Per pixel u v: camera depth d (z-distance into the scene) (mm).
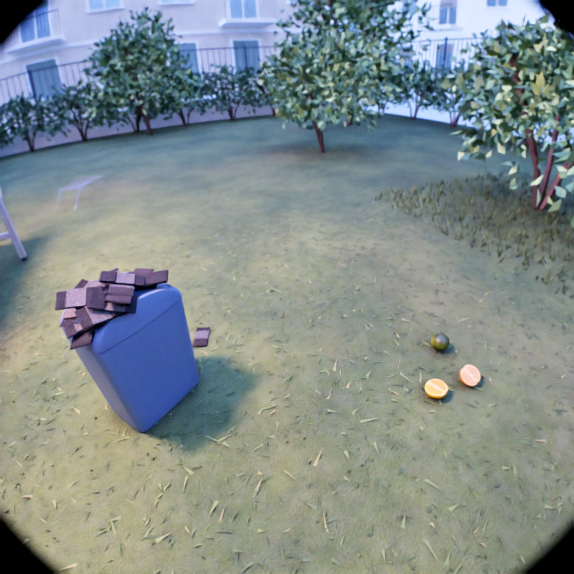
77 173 4317
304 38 3539
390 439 984
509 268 1788
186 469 920
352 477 891
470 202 2694
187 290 1726
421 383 1158
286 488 873
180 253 2090
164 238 2297
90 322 777
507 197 2798
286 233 2286
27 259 2134
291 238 2214
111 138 7185
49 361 1304
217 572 698
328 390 1153
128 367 891
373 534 761
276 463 937
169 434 1024
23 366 1278
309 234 2257
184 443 997
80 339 786
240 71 7555
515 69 1917
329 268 1861
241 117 8989
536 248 1980
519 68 1974
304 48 4124
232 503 841
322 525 787
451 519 772
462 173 3465
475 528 744
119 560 707
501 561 662
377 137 5441
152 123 8149
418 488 851
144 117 6856
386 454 943
